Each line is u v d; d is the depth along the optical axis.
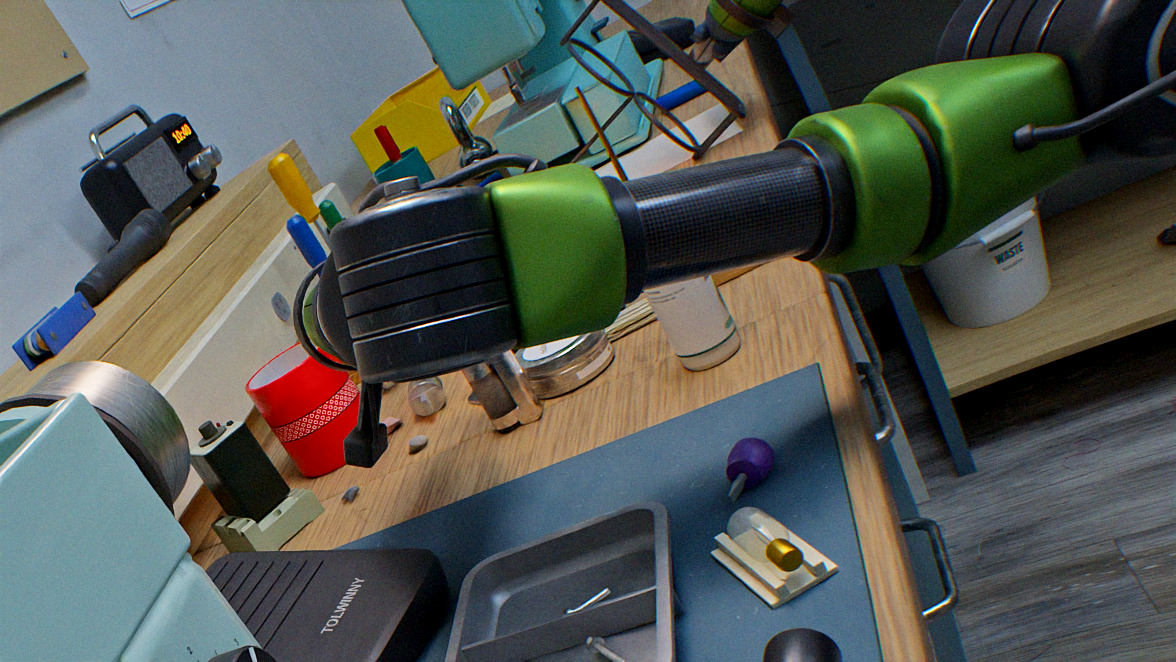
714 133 1.017
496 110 1.942
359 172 2.137
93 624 0.272
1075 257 1.787
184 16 1.754
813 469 0.518
